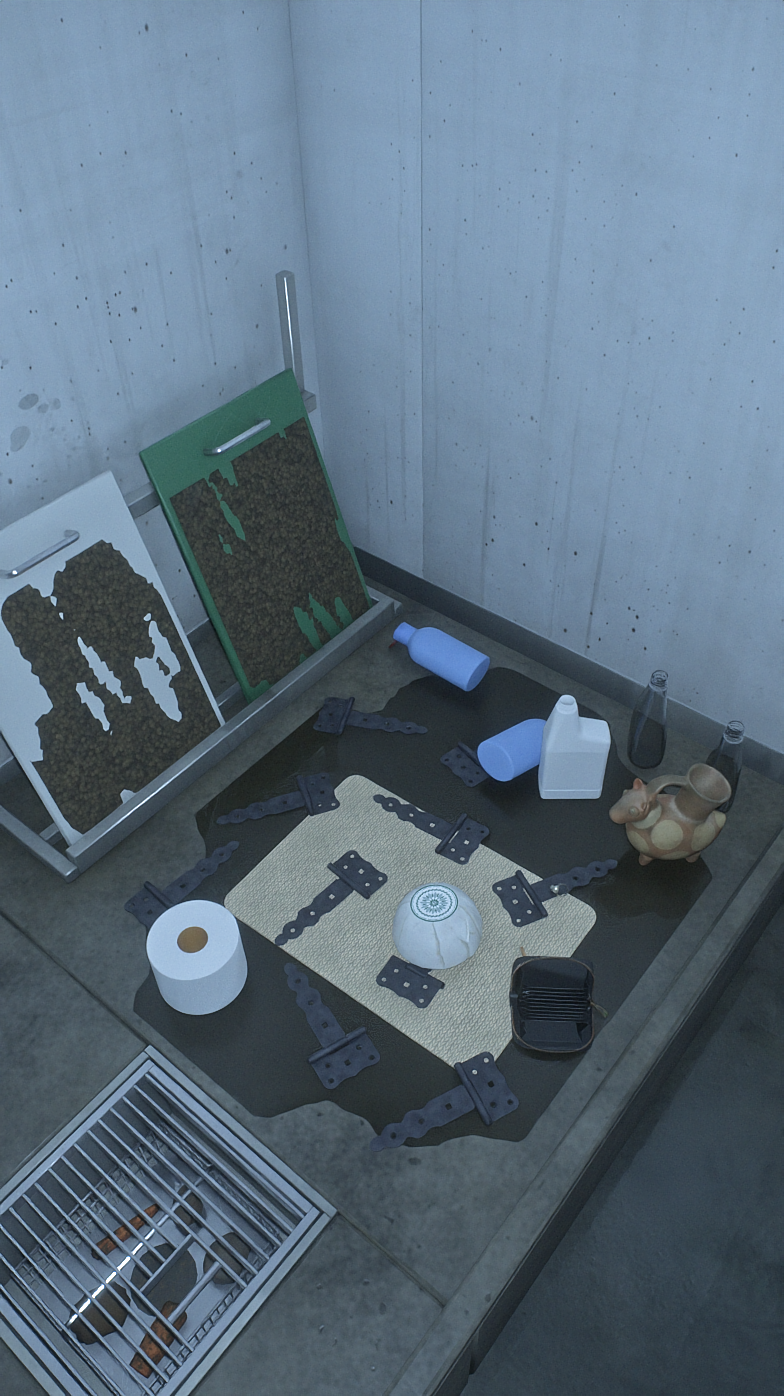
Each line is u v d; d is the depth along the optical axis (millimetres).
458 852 1631
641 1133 1541
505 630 2019
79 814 1637
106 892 1603
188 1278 1381
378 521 2085
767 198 1257
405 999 1458
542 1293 1394
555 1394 1313
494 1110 1345
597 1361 1337
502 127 1427
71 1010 1464
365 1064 1394
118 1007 1465
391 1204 1270
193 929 1448
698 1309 1376
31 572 1511
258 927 1546
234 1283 1293
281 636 1874
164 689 1714
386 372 1836
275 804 1712
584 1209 1468
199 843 1665
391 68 1486
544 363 1606
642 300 1439
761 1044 1635
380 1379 1141
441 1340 1140
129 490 1716
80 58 1327
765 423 1425
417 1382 1112
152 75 1417
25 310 1424
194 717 1766
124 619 1635
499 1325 1311
